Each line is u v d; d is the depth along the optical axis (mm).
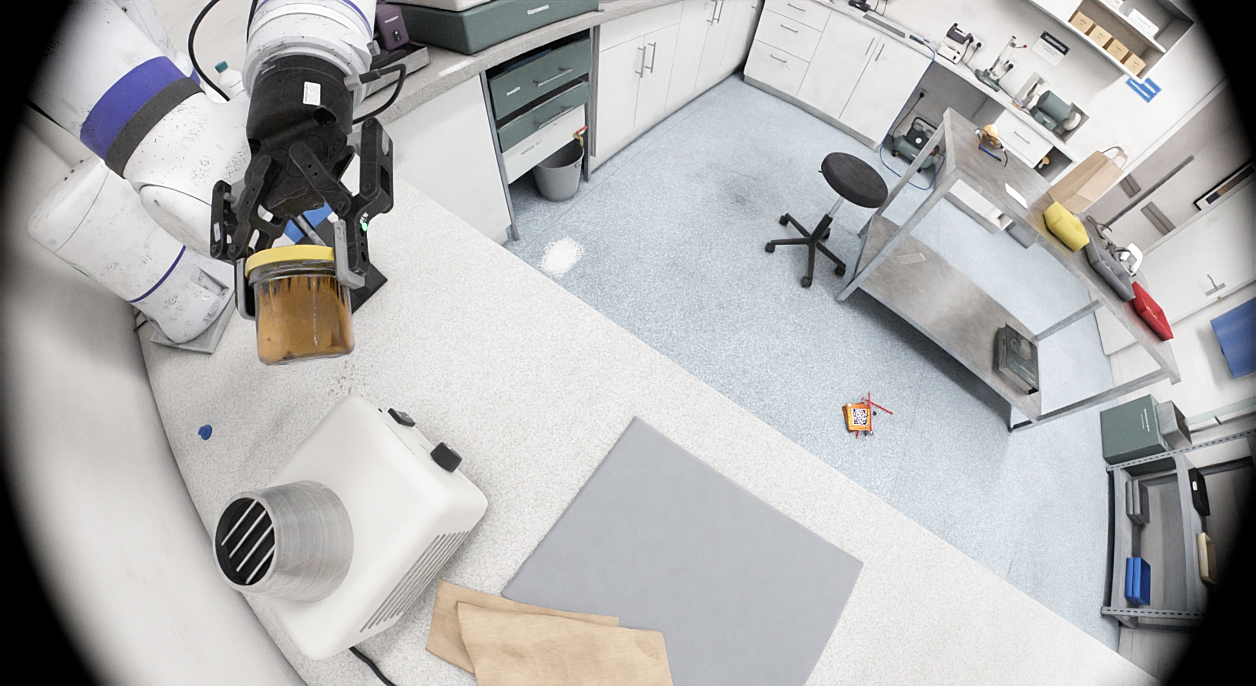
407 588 252
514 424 420
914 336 1652
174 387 363
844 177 1310
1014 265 2111
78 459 172
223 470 329
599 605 330
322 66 168
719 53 2224
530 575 339
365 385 419
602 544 363
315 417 388
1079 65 1315
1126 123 1275
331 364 425
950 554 367
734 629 324
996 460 1343
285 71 151
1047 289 2053
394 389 422
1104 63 1180
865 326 1647
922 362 1580
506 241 1686
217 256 152
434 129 932
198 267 376
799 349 1549
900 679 288
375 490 237
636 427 430
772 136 2366
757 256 1782
